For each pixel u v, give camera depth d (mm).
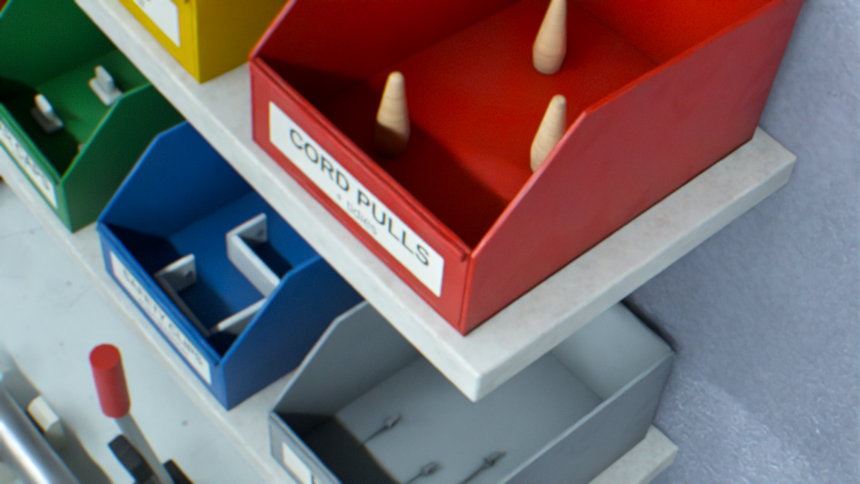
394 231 513
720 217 617
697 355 791
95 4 582
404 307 526
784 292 710
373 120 577
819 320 704
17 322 1093
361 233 532
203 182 823
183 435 1082
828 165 641
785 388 753
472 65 617
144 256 813
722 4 607
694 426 833
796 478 792
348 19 551
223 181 839
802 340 722
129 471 890
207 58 557
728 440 817
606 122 501
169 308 743
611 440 792
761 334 742
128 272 767
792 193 667
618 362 818
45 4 828
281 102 518
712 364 786
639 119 523
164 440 1073
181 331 752
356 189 515
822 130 631
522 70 625
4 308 1097
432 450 793
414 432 797
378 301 538
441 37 619
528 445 816
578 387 855
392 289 528
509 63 625
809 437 763
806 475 784
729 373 780
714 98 572
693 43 632
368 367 784
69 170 771
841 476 763
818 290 692
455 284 505
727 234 715
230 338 784
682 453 858
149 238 814
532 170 586
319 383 747
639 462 838
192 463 1069
